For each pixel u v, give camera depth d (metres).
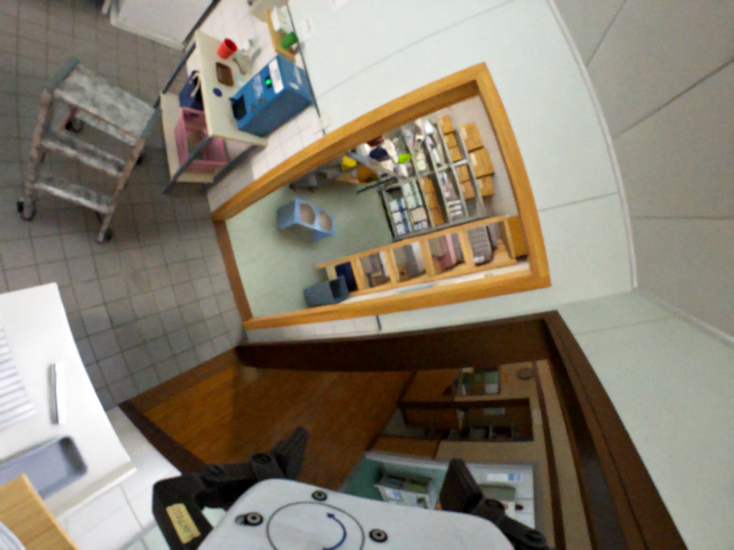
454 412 3.511
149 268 1.384
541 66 0.718
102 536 0.302
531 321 0.869
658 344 0.440
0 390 0.332
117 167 0.879
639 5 0.306
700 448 0.203
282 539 0.051
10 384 0.352
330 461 2.393
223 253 1.901
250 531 0.051
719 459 0.177
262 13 1.146
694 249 0.402
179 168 1.325
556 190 0.826
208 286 1.744
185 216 1.652
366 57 1.027
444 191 4.291
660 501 0.178
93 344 1.025
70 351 0.490
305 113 1.257
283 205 2.585
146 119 0.829
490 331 0.955
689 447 0.214
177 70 1.195
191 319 1.583
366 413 3.131
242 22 1.306
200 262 1.716
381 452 2.822
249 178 1.559
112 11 1.062
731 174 0.262
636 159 0.556
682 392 0.297
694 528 0.137
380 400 3.482
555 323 0.766
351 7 0.977
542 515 1.415
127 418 0.876
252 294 2.081
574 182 0.785
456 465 0.124
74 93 0.575
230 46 1.143
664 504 0.173
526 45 0.717
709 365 0.307
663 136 0.411
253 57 1.330
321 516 0.064
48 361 0.437
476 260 2.106
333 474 2.377
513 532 0.075
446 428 3.636
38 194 0.848
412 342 1.131
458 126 4.043
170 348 1.414
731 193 0.272
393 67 0.987
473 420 4.525
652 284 0.618
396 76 0.994
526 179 0.868
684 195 0.400
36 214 0.840
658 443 0.248
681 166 0.384
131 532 0.318
